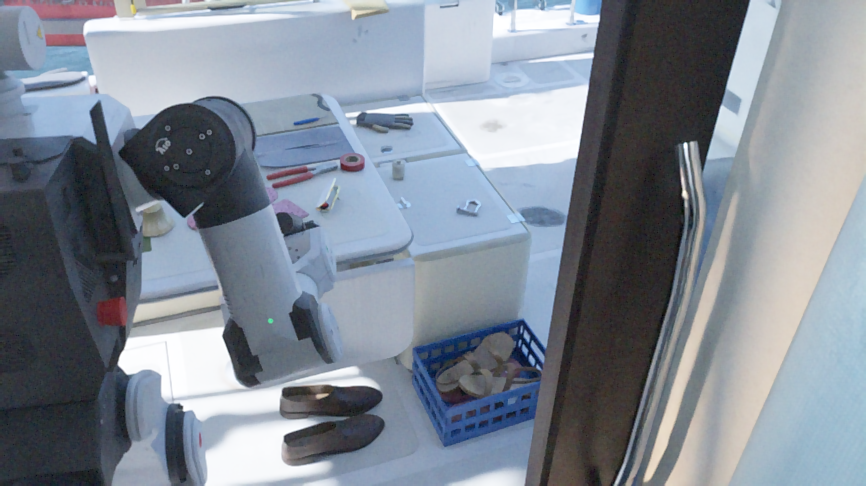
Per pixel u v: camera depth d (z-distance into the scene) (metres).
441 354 2.232
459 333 2.237
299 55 2.568
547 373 0.569
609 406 0.586
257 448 2.059
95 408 0.898
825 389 0.187
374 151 2.465
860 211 0.176
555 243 2.843
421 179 2.336
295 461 2.001
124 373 1.054
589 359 0.542
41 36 0.824
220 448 2.056
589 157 0.451
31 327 0.758
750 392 0.485
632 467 0.579
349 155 1.877
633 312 0.529
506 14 4.340
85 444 0.886
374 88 2.738
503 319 2.270
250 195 0.860
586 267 0.486
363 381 2.264
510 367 2.104
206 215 0.853
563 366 0.542
